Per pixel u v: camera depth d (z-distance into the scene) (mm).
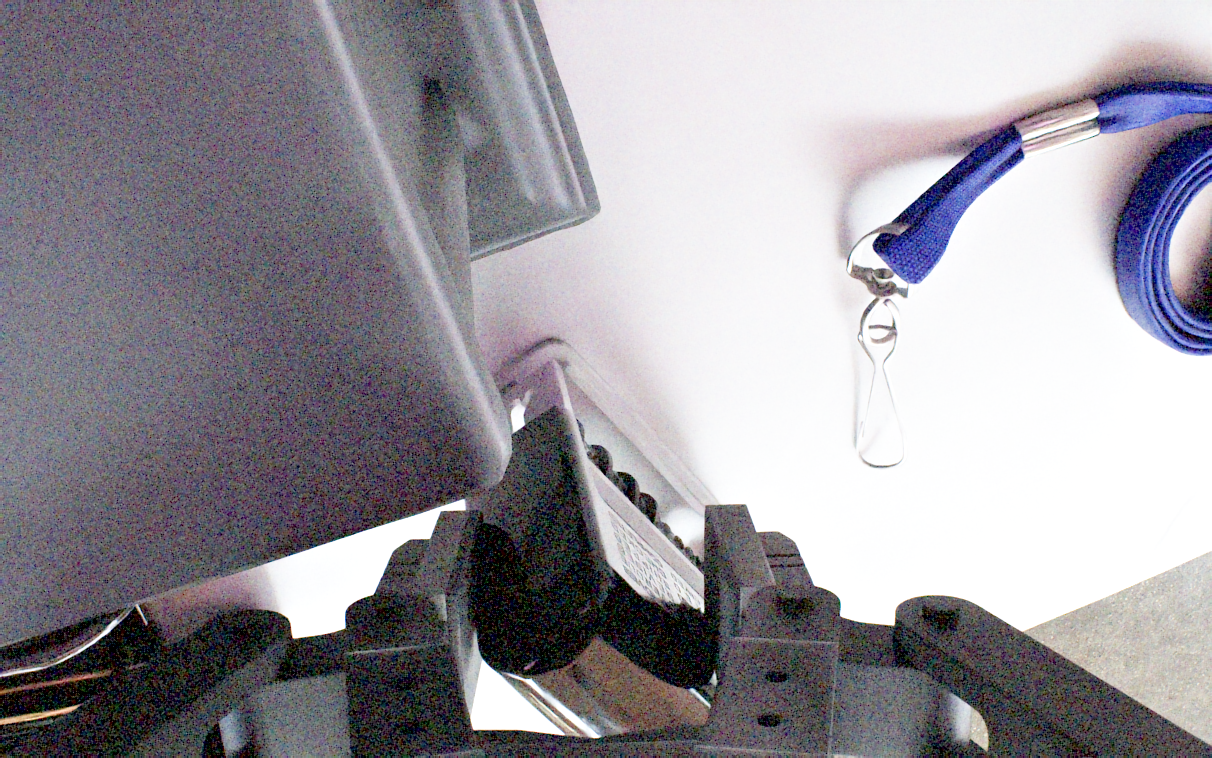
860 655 139
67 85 77
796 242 225
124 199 82
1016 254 235
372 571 244
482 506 192
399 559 173
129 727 111
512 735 116
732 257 224
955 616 136
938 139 219
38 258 82
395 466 97
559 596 161
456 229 131
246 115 80
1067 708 113
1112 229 236
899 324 229
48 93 77
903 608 140
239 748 134
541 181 188
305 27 78
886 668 136
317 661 139
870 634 144
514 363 225
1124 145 226
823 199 221
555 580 163
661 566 187
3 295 83
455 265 120
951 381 247
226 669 125
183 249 84
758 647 121
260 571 240
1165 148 228
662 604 173
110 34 75
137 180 81
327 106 81
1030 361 249
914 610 140
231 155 82
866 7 204
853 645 142
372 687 113
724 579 157
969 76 213
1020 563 278
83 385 88
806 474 252
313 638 145
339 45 81
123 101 78
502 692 268
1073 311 244
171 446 92
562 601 160
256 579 240
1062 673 121
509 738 116
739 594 151
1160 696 1746
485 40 175
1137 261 230
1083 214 233
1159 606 1631
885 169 220
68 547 95
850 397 244
